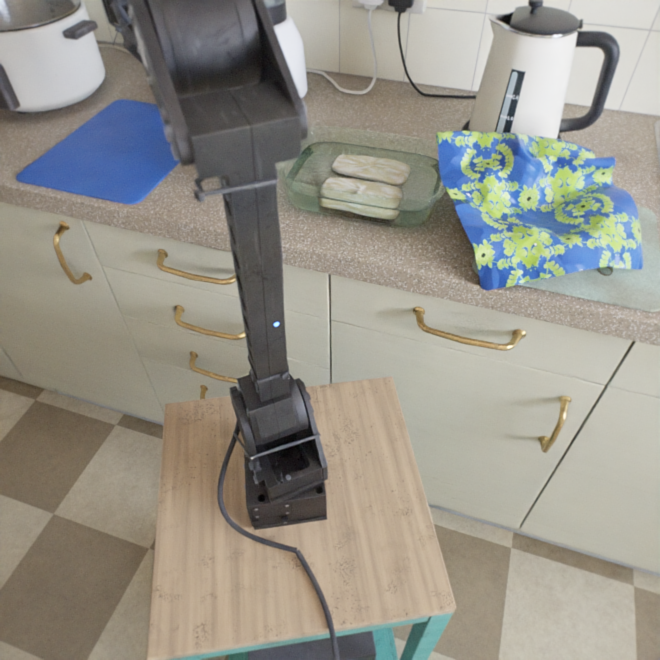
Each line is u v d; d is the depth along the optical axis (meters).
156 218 0.868
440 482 1.254
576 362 0.854
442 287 0.779
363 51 1.184
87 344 1.324
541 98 0.874
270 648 1.041
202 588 0.646
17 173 0.957
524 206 0.812
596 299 0.733
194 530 0.693
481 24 1.074
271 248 0.411
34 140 1.035
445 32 1.105
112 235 0.997
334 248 0.813
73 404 1.726
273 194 0.372
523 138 0.820
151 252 0.995
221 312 1.058
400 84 1.191
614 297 0.733
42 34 0.990
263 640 0.610
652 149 1.000
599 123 1.068
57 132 1.056
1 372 1.619
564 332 0.818
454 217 0.864
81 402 1.731
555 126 0.926
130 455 1.603
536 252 0.723
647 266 0.775
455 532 1.444
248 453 0.616
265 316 0.471
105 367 1.381
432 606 0.631
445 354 0.938
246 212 0.375
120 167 0.964
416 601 0.635
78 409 1.714
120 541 1.432
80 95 1.096
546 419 0.975
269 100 0.343
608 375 0.852
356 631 0.646
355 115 1.096
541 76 0.851
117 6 0.607
